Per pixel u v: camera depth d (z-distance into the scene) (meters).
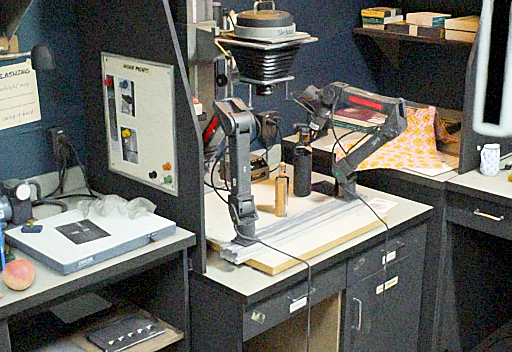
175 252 2.319
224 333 2.321
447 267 2.977
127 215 2.321
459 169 2.900
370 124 3.415
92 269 2.047
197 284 2.363
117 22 2.350
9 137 2.442
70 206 2.498
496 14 0.249
